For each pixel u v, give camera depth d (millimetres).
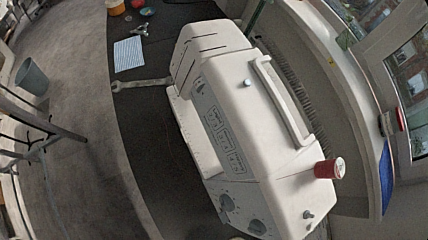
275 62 589
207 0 676
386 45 193
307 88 593
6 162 613
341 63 304
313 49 373
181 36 218
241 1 666
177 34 558
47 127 550
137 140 416
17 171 665
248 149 175
